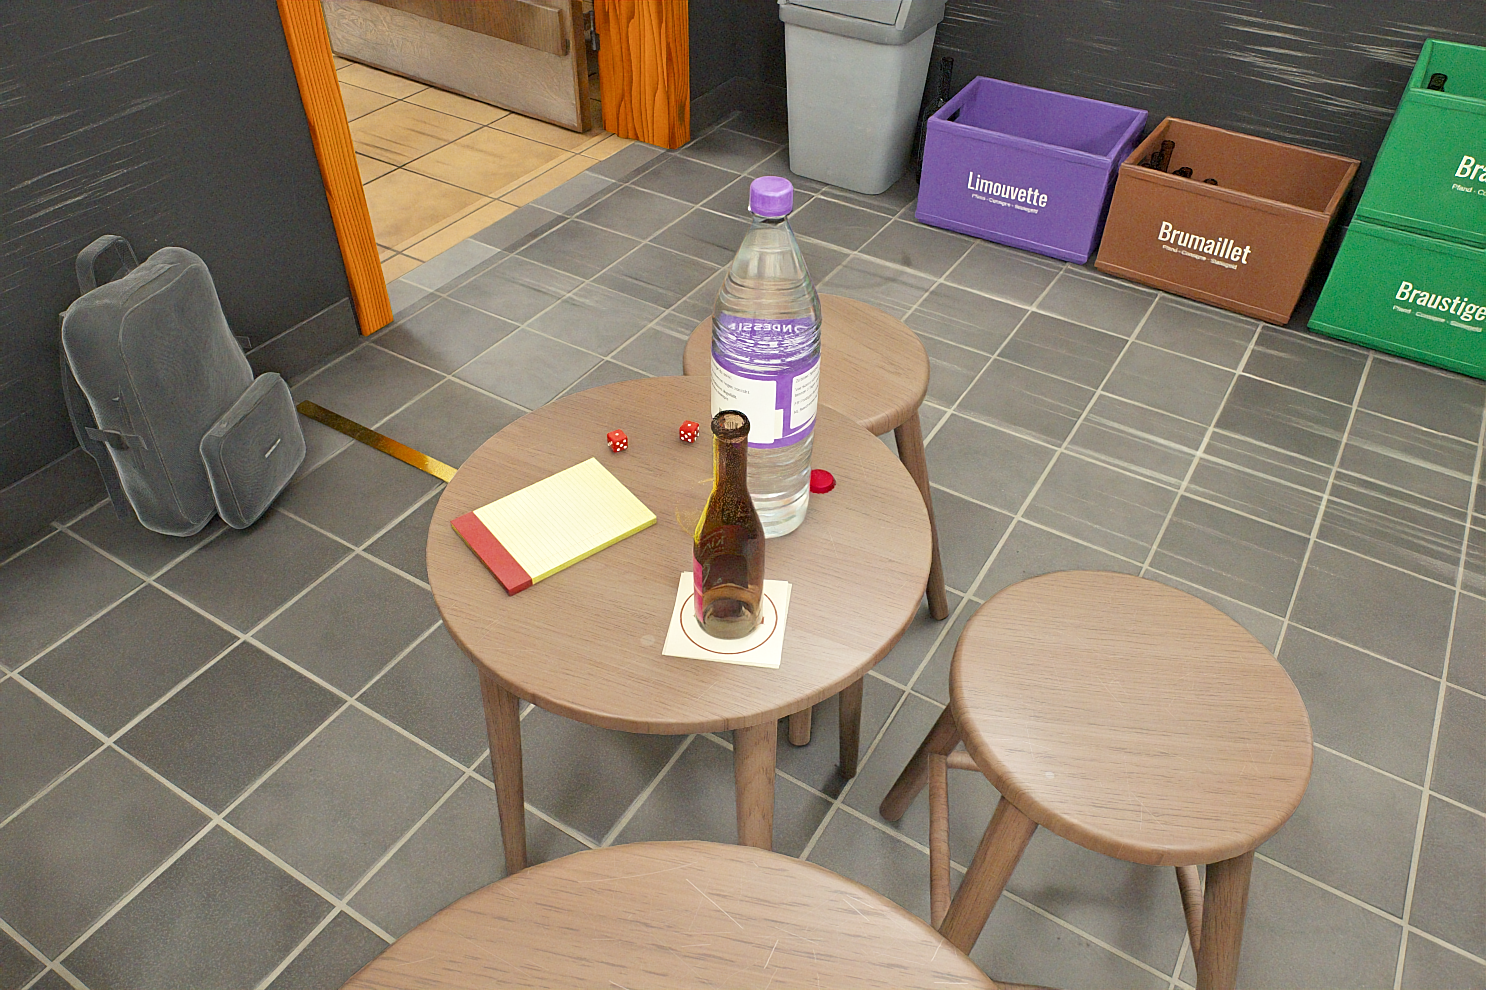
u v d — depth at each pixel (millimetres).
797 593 908
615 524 956
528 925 437
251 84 1705
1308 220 2043
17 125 1439
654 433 1068
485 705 1023
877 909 445
